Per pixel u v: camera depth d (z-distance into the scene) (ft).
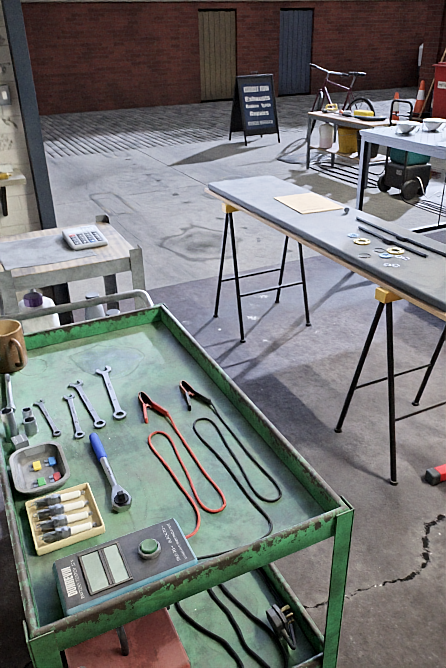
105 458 3.226
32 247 5.254
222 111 37.797
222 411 3.672
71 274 4.831
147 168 22.639
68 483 3.117
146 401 3.790
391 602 5.409
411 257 6.575
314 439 7.568
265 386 8.710
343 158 23.518
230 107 39.581
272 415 8.056
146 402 3.780
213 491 3.039
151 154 25.172
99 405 3.761
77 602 2.331
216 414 3.645
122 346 4.458
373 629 5.172
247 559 2.552
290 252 13.858
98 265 4.901
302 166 22.344
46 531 2.808
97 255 5.037
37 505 2.898
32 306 5.194
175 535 2.629
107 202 18.273
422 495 6.627
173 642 2.950
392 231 7.415
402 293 5.955
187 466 3.218
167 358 4.280
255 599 3.719
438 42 29.680
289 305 11.224
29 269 4.774
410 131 10.879
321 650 3.326
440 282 5.923
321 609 5.361
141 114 37.341
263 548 2.569
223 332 10.287
